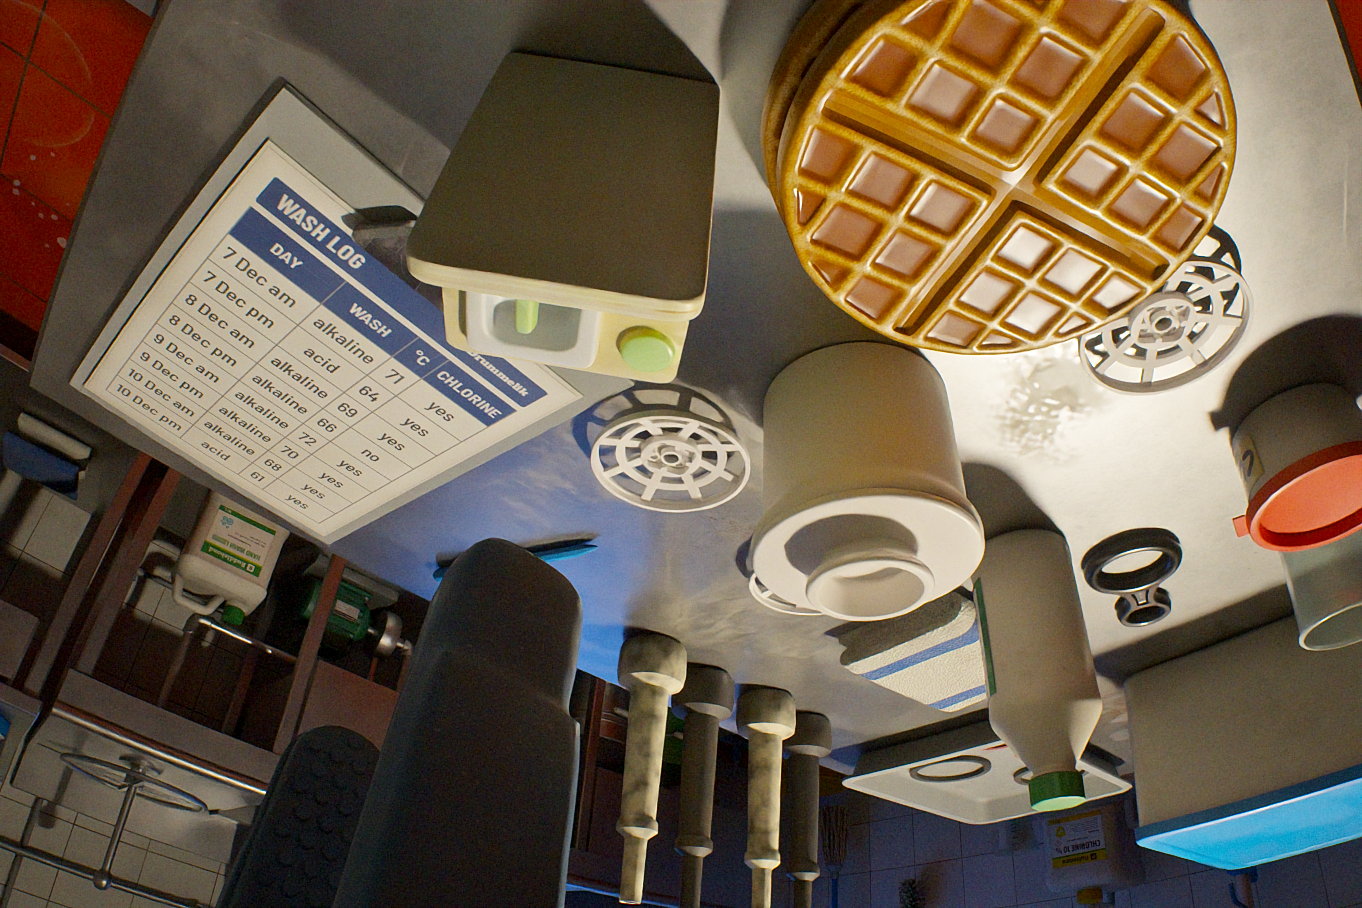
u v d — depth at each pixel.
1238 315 0.348
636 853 0.562
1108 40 0.231
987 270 0.311
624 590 0.610
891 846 2.856
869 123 0.270
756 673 0.717
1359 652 0.529
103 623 1.405
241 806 1.696
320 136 0.320
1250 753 0.561
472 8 0.279
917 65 0.247
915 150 0.275
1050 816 2.140
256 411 0.466
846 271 0.317
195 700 1.965
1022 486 0.479
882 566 0.374
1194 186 0.267
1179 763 0.605
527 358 0.281
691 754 0.668
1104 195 0.276
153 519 1.575
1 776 1.497
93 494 1.840
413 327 0.403
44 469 1.591
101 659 1.821
